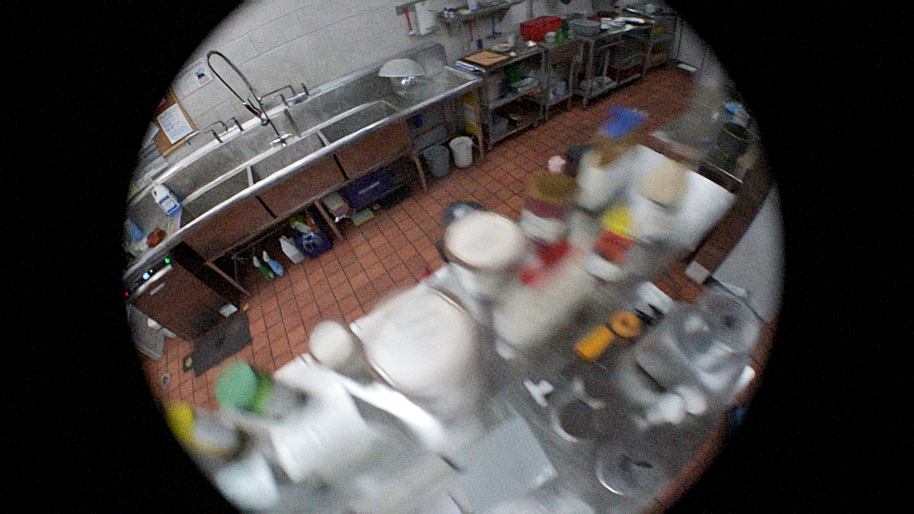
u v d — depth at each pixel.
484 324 0.499
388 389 0.301
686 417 0.789
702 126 0.516
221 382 0.372
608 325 1.020
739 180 1.380
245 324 2.402
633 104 3.555
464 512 0.753
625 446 0.773
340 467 0.338
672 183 0.435
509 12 2.900
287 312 2.412
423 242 2.644
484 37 2.954
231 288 2.538
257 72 2.086
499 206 2.766
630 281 0.501
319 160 2.156
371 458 0.385
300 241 2.553
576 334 0.462
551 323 0.444
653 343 0.803
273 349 2.209
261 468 0.295
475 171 3.160
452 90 2.391
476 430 0.888
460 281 0.561
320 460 0.290
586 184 0.571
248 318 2.440
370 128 2.215
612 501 0.702
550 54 2.882
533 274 0.362
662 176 0.443
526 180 2.932
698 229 0.540
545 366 0.440
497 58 2.709
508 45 2.904
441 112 3.277
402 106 2.450
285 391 0.424
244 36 1.860
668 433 0.775
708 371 0.688
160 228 2.033
